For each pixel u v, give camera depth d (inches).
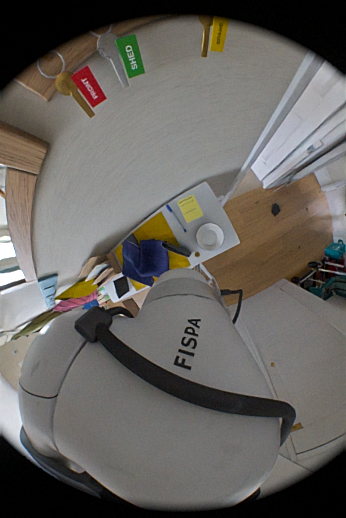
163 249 14.45
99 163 3.57
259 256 39.35
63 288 16.80
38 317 13.85
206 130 3.98
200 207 12.77
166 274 4.38
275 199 30.36
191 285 2.44
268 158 17.94
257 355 18.05
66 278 14.25
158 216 14.24
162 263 15.38
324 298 18.73
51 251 6.26
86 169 3.31
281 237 34.22
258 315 31.50
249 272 42.26
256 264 40.57
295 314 19.65
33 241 3.41
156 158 5.73
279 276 38.67
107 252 19.15
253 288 43.56
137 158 4.92
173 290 2.23
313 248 28.94
